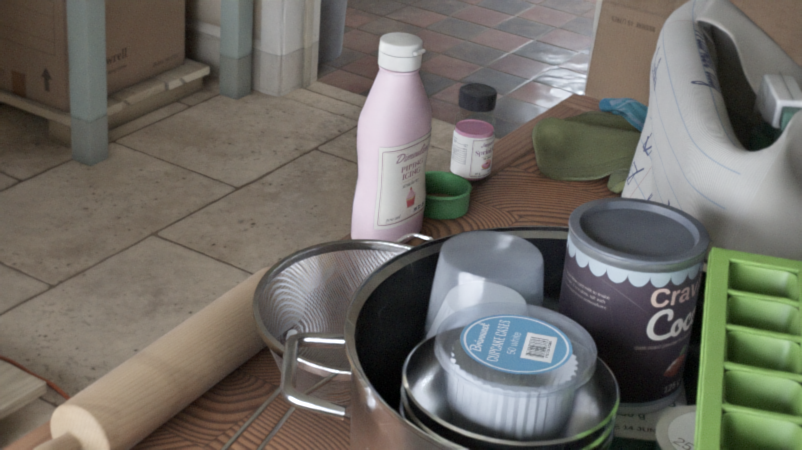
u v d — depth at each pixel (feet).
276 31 13.086
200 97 13.208
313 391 3.535
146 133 12.429
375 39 14.881
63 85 11.926
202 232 10.927
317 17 13.462
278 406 3.842
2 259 10.349
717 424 2.354
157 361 3.665
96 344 9.462
